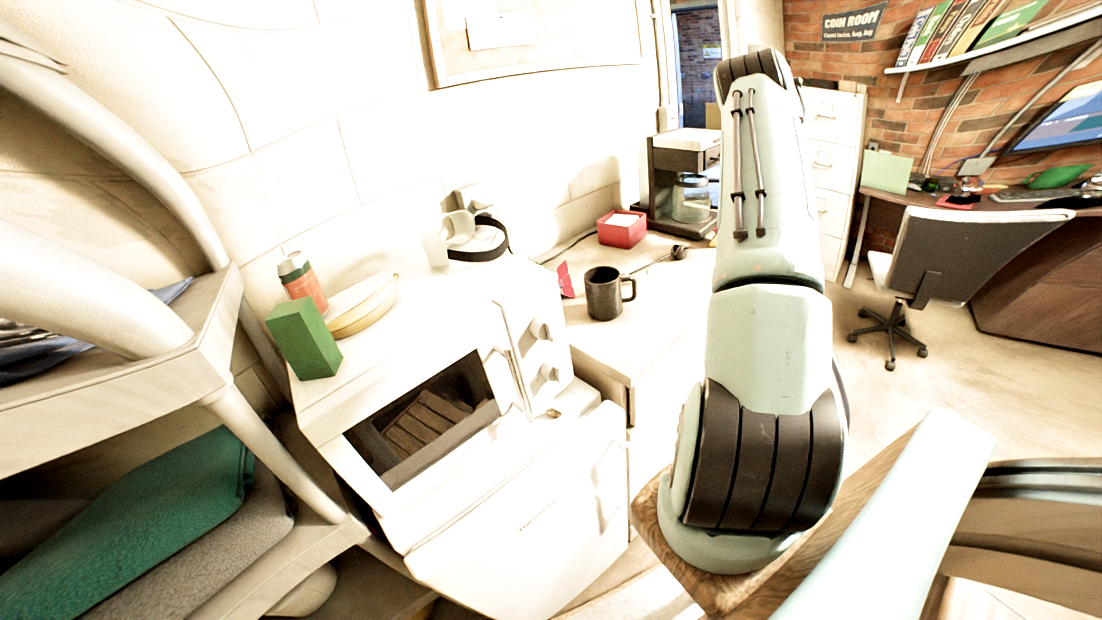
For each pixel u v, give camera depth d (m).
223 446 0.421
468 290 0.563
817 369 0.216
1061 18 1.298
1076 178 1.485
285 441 0.577
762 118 0.313
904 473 0.189
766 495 0.191
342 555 0.674
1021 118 1.488
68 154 0.371
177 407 0.247
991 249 0.999
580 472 0.607
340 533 0.424
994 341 1.451
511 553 0.544
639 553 1.071
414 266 0.675
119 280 0.219
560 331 0.626
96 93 0.370
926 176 1.731
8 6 0.346
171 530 0.339
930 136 1.699
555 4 0.825
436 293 0.569
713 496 0.202
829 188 1.982
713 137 0.920
